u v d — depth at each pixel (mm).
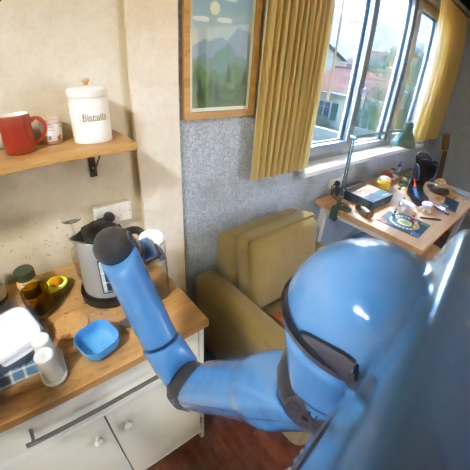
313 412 237
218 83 1048
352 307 183
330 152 1839
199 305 1446
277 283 1402
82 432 741
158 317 545
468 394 98
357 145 2055
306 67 1195
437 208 1852
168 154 1047
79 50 732
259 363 366
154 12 781
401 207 1821
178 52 906
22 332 668
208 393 422
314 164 1727
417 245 1451
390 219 1674
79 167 891
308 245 1489
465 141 2663
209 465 1209
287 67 1142
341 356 182
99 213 978
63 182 881
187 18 851
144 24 782
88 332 735
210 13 896
